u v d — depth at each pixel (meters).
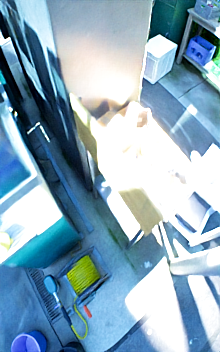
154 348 1.351
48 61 0.812
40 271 1.615
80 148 1.259
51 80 0.948
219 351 1.298
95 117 1.134
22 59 1.584
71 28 0.624
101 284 1.542
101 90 0.996
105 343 1.377
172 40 2.604
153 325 1.432
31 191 0.630
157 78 2.640
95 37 0.723
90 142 0.923
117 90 1.088
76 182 1.987
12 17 1.056
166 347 1.350
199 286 1.552
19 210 0.654
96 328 1.428
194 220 1.561
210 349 1.314
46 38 0.666
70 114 0.967
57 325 1.429
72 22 0.608
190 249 1.697
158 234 1.763
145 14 0.786
